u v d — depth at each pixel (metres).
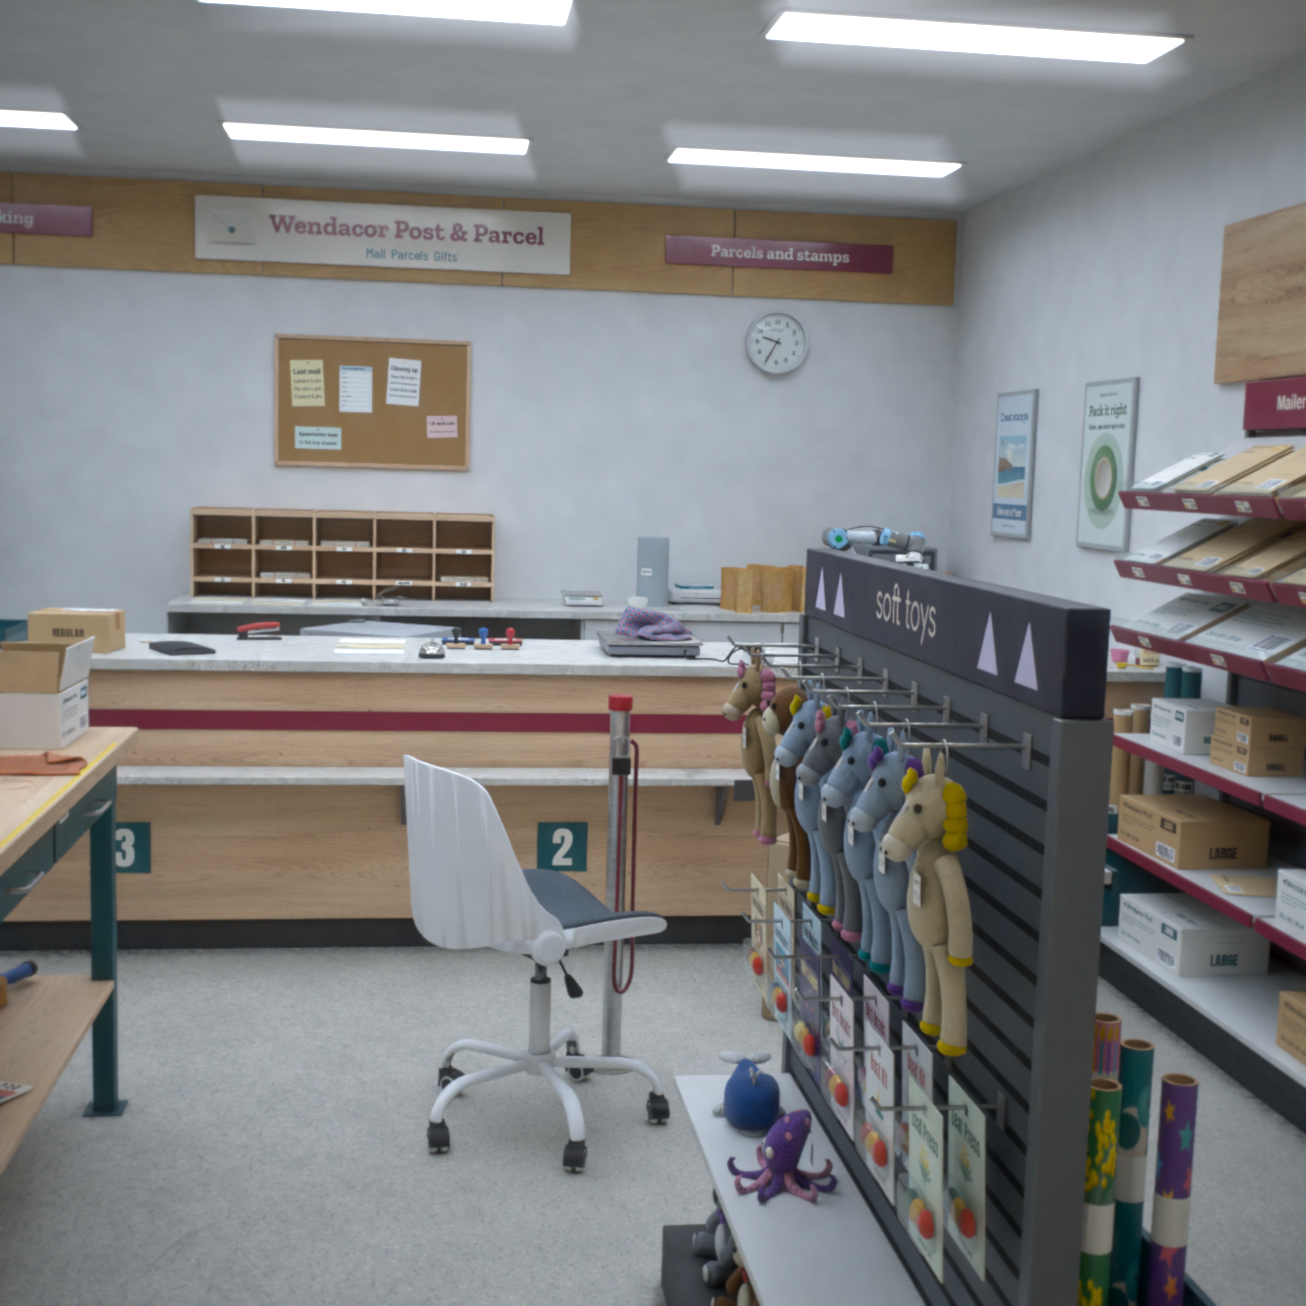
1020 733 1.905
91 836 3.761
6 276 7.373
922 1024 1.937
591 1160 3.660
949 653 2.152
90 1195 3.415
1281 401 4.819
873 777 2.010
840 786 2.146
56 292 7.409
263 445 7.610
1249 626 4.452
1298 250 4.808
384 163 7.045
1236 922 4.752
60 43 5.135
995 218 7.469
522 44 4.981
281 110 6.031
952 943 1.836
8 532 7.507
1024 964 1.883
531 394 7.743
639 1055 4.323
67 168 7.351
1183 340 5.584
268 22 4.815
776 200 7.707
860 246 7.833
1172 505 4.669
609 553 7.883
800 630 2.993
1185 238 5.580
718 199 7.727
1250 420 4.999
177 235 7.432
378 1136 3.756
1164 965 4.760
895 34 4.703
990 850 2.001
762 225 7.773
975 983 2.049
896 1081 2.385
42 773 3.227
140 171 7.394
